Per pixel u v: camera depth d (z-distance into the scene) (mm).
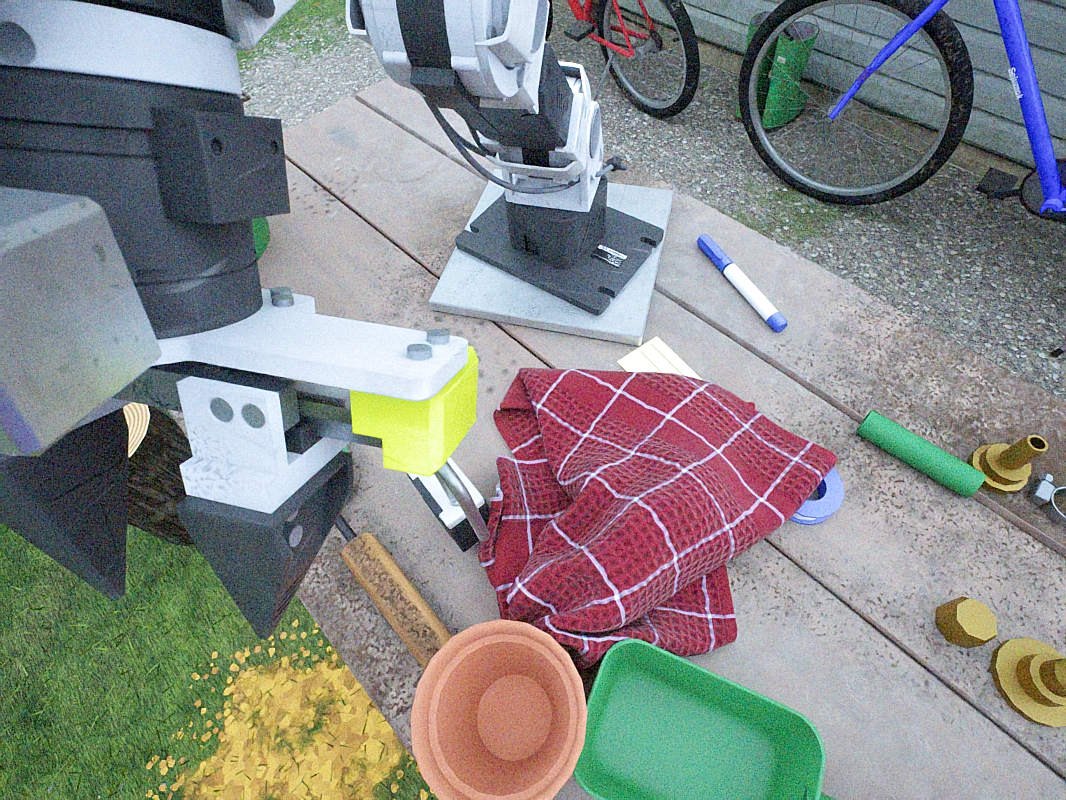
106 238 70
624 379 457
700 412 440
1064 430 437
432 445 125
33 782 1089
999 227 1743
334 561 415
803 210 1827
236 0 105
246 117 109
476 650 321
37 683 1187
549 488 429
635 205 583
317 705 1135
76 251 66
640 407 445
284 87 2441
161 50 98
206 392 117
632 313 505
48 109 91
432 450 125
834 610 377
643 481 381
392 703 363
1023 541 394
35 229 61
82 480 150
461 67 239
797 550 401
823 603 380
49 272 63
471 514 306
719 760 334
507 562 383
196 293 117
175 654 1203
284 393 120
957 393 461
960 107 1350
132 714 1144
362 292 560
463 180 647
